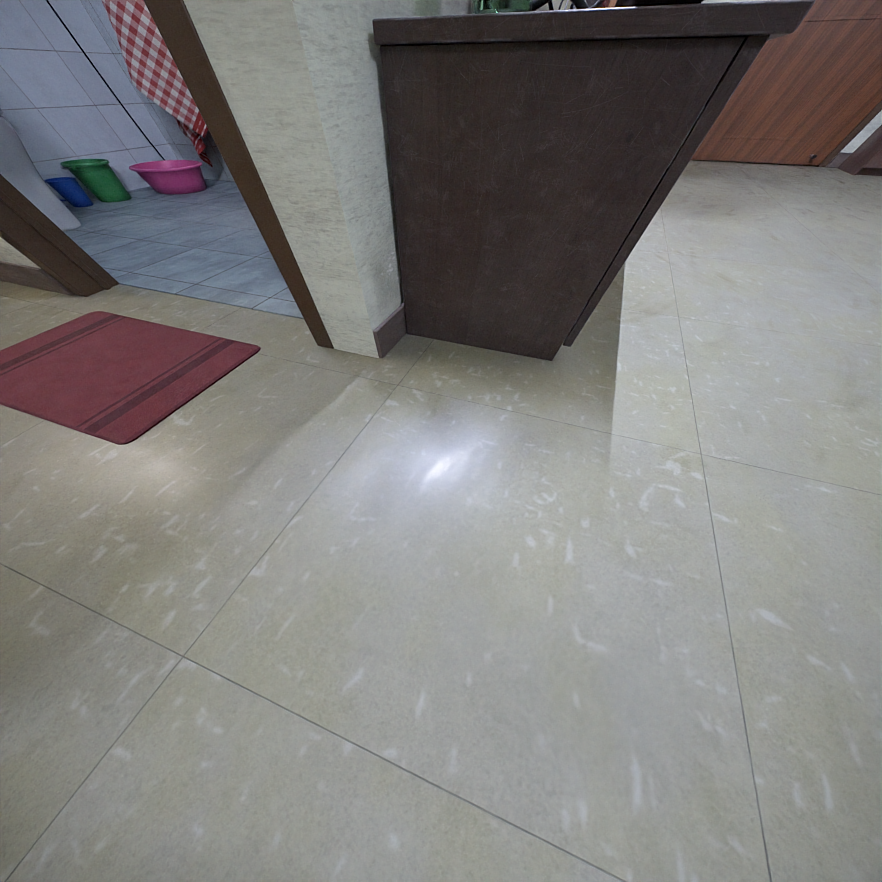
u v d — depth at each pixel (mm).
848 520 461
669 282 1002
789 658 352
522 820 275
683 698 329
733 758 300
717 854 263
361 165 427
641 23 284
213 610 384
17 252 826
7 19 1282
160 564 420
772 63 1997
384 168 475
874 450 548
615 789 287
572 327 633
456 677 340
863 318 851
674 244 1233
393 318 693
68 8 1402
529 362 719
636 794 285
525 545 437
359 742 307
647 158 371
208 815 277
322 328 691
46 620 377
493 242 518
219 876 256
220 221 1426
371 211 487
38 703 326
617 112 345
